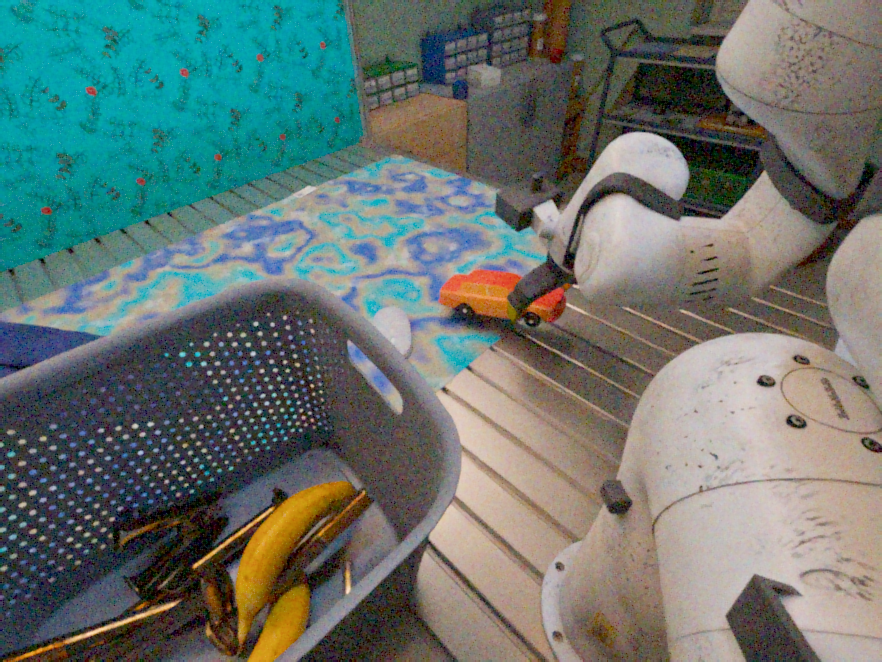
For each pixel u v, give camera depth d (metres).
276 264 0.798
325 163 1.173
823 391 0.149
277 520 0.346
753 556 0.124
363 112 1.224
